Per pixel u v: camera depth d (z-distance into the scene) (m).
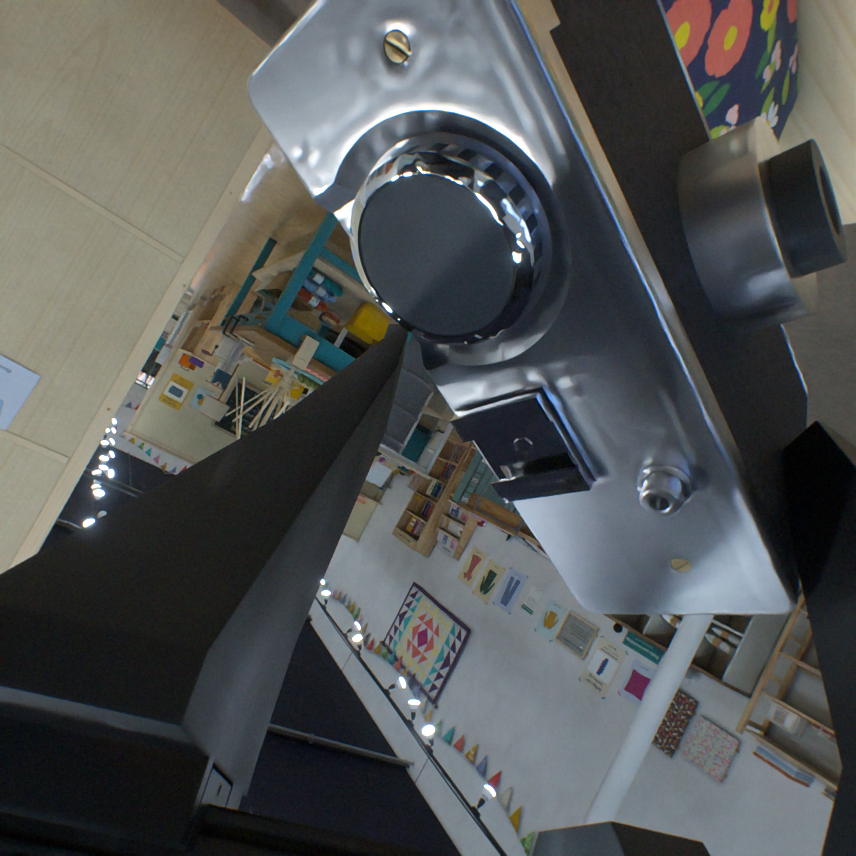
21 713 0.060
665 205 0.095
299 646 9.857
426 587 8.992
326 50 0.082
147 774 0.060
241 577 0.058
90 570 0.056
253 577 0.059
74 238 1.563
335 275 3.056
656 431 0.096
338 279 3.100
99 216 1.578
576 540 0.121
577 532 0.120
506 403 0.105
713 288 0.101
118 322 1.638
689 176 0.101
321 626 10.977
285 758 6.376
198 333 7.295
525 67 0.073
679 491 0.098
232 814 0.067
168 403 9.556
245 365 9.966
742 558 0.105
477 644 7.588
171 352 9.432
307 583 0.089
